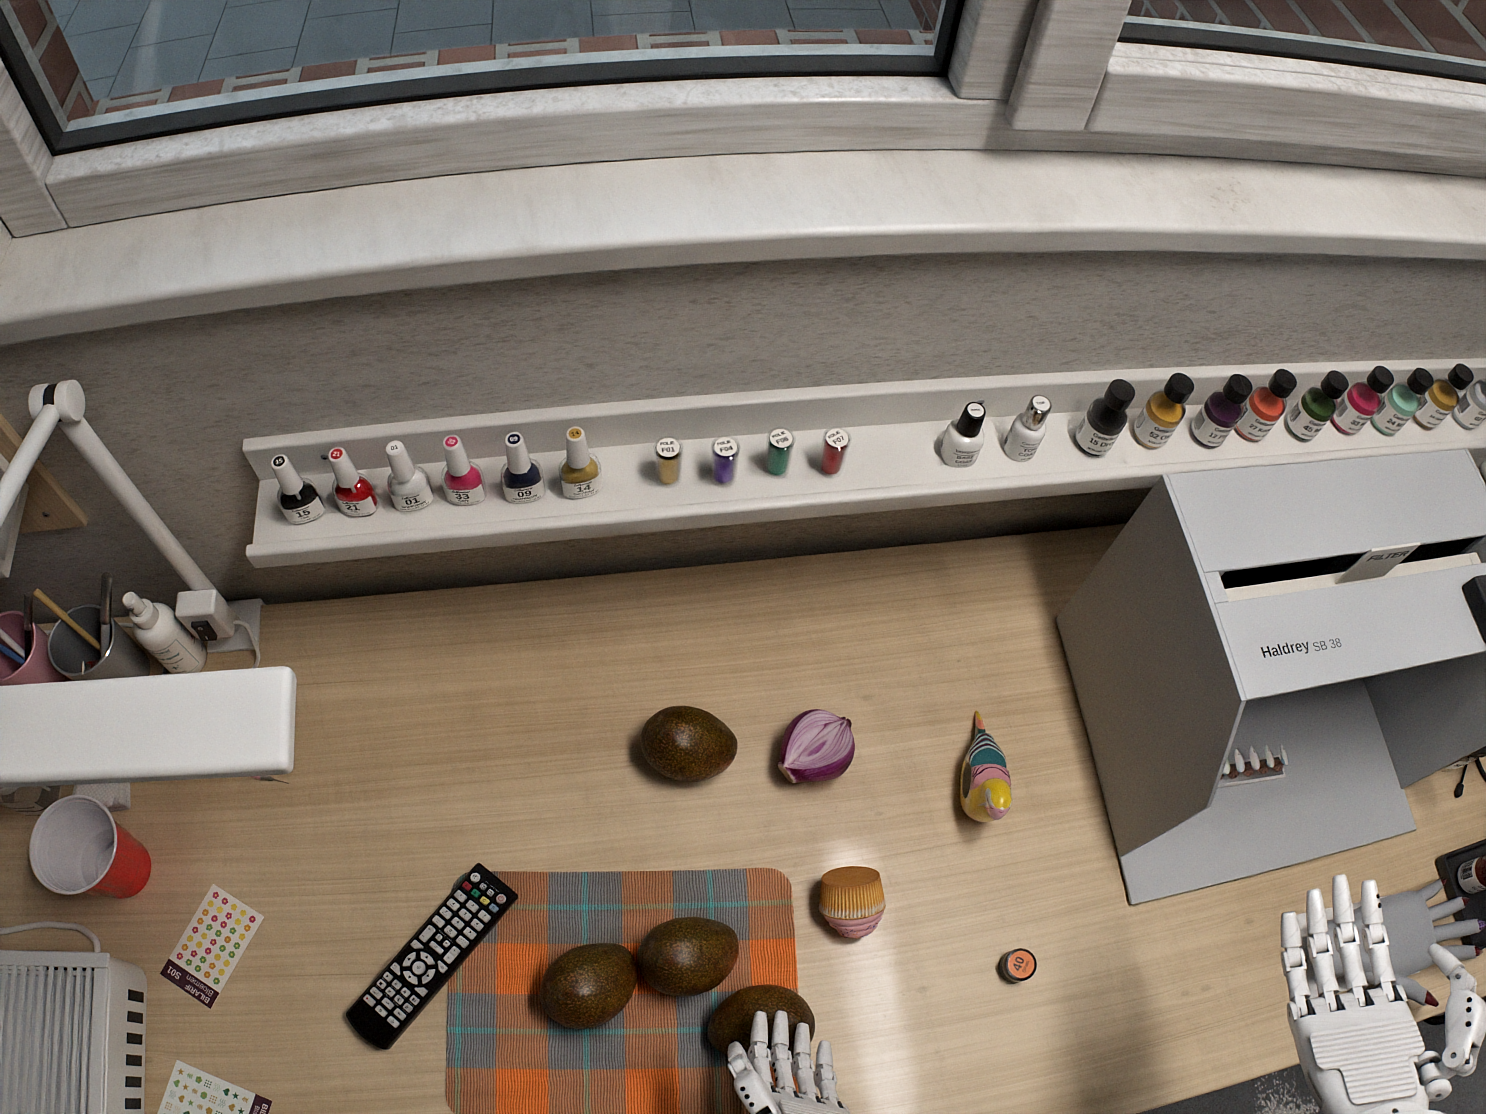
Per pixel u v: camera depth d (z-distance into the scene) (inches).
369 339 29.57
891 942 36.51
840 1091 33.67
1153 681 34.96
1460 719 36.07
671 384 33.75
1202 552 31.87
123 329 27.13
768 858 37.91
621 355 32.09
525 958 35.33
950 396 35.60
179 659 38.26
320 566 40.70
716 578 43.67
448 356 30.85
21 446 25.06
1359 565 31.72
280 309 27.77
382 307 28.49
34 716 19.78
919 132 28.81
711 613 42.86
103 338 27.26
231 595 41.75
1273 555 31.99
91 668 35.75
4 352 26.80
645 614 42.66
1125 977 36.02
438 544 33.16
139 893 35.19
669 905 36.68
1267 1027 35.02
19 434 30.16
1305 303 33.90
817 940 36.43
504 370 31.86
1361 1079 19.74
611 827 38.15
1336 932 23.44
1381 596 31.44
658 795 38.90
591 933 35.97
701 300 30.38
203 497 35.17
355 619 41.69
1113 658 38.06
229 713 20.26
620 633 42.17
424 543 32.98
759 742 40.20
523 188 27.71
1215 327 34.64
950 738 40.68
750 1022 32.18
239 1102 31.74
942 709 41.29
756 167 28.62
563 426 34.08
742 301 30.67
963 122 28.62
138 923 34.61
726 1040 32.53
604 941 35.86
